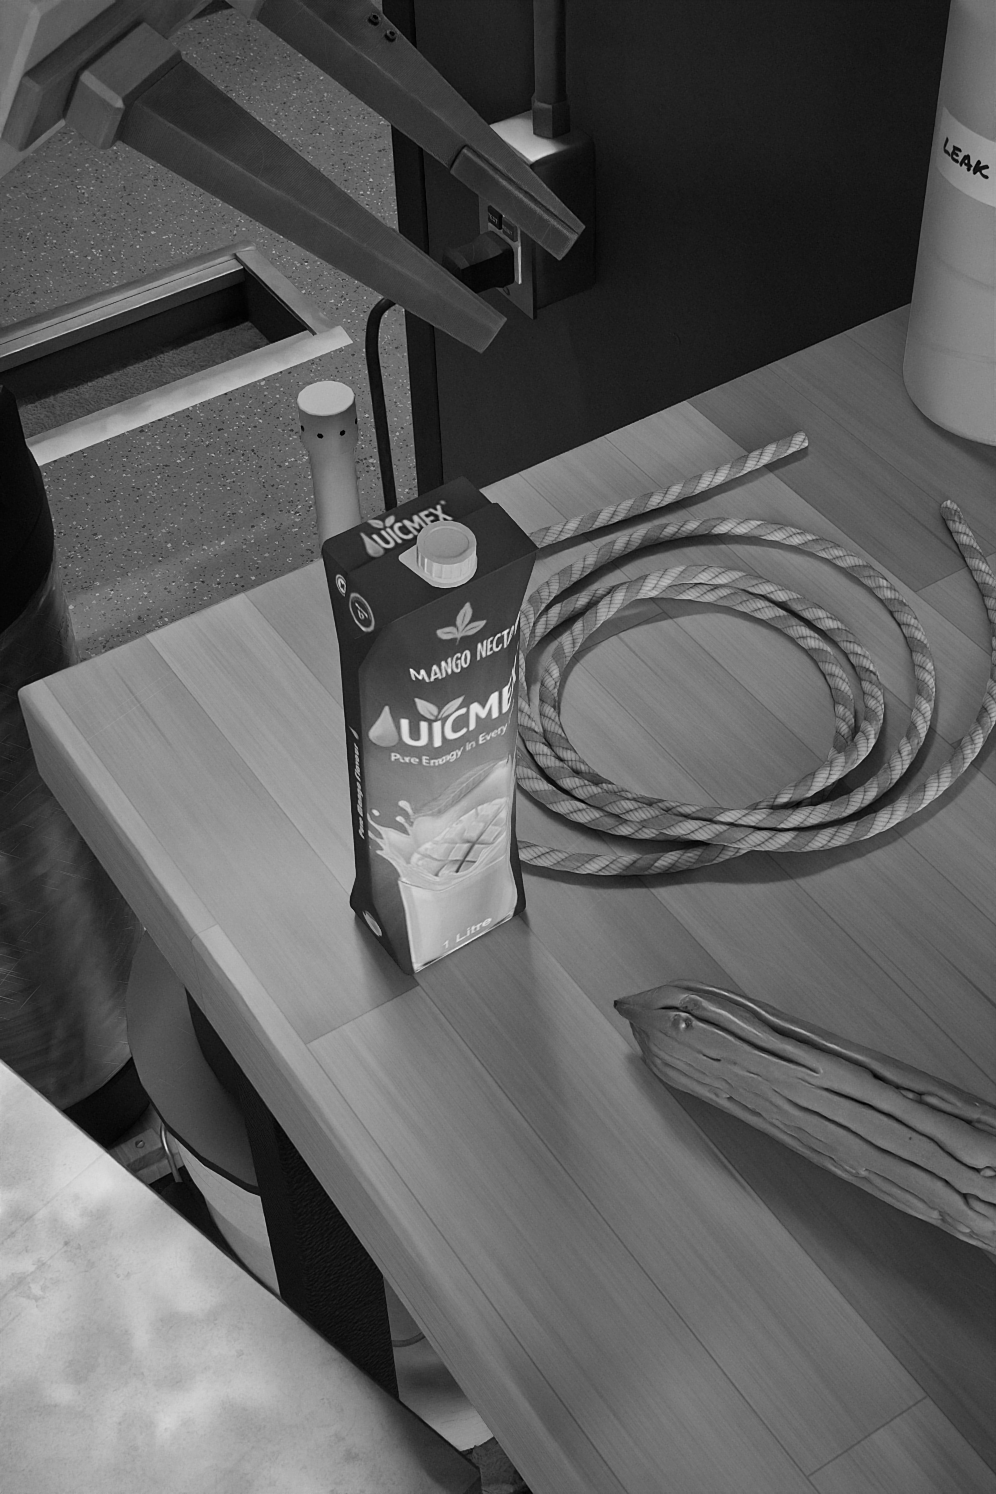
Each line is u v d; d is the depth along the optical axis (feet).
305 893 2.215
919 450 2.693
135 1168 5.102
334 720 2.389
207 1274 2.329
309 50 1.566
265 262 8.297
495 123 4.094
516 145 4.034
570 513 2.627
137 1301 2.309
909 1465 1.766
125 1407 2.224
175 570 7.056
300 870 2.237
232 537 7.164
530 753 2.345
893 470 2.667
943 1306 1.866
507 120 4.099
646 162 3.924
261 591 2.544
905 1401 1.805
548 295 4.216
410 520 1.808
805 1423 1.794
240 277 8.312
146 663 2.463
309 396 3.243
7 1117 2.480
